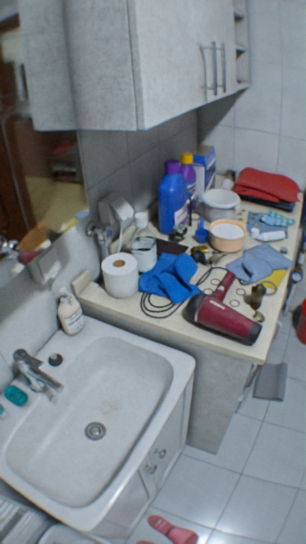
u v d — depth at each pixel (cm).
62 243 93.5
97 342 99.1
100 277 117.9
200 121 161.0
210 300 87.2
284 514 105.6
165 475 119.9
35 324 91.3
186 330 90.5
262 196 137.8
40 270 81.2
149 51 49.3
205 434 126.8
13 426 74.1
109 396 96.5
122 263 102.4
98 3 42.0
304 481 117.7
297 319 203.5
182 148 152.8
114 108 57.1
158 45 51.1
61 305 92.9
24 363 74.6
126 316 97.7
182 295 99.7
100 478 74.5
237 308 95.4
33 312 89.3
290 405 155.0
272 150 151.3
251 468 130.1
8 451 69.6
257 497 116.6
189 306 88.9
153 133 122.9
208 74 77.6
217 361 90.3
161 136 129.7
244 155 161.4
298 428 142.9
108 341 99.9
